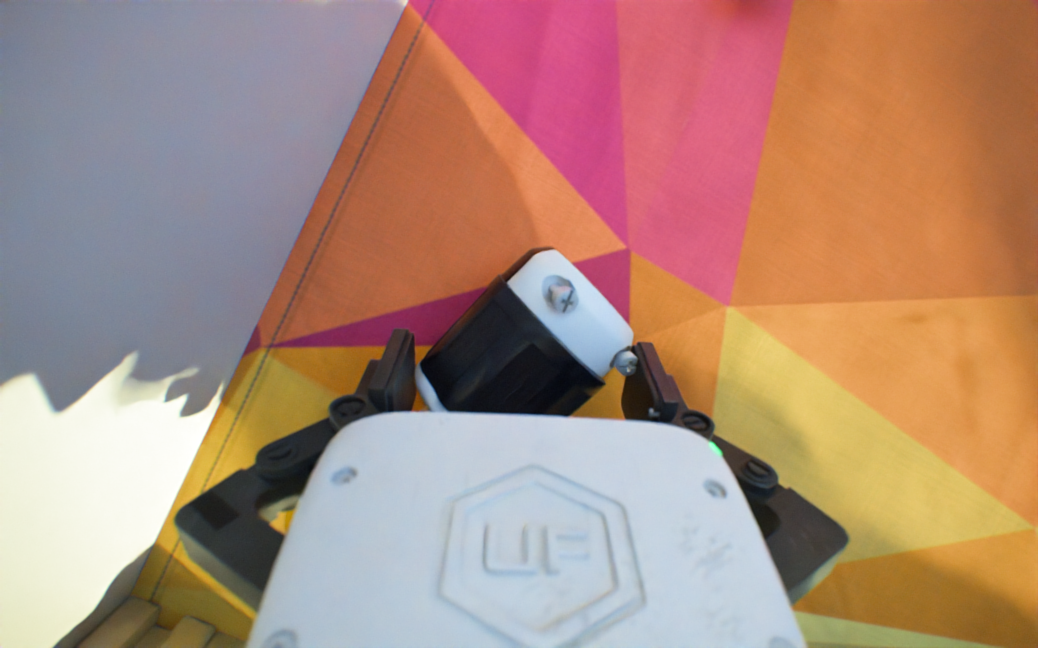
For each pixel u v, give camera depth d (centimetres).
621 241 22.5
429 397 17.6
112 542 18.2
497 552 9.4
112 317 12.3
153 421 16.8
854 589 26.0
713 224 22.8
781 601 9.2
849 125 22.9
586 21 21.2
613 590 8.9
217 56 11.5
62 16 7.8
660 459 11.9
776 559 12.3
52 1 7.6
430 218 21.6
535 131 21.6
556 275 17.1
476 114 21.2
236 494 12.6
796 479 24.9
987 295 24.6
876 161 23.2
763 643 8.4
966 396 25.2
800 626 26.0
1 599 13.5
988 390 25.3
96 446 14.3
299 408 22.1
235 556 11.2
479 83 21.1
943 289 24.3
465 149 21.4
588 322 17.2
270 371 21.7
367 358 22.1
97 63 8.8
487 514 10.1
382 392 15.3
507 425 12.4
